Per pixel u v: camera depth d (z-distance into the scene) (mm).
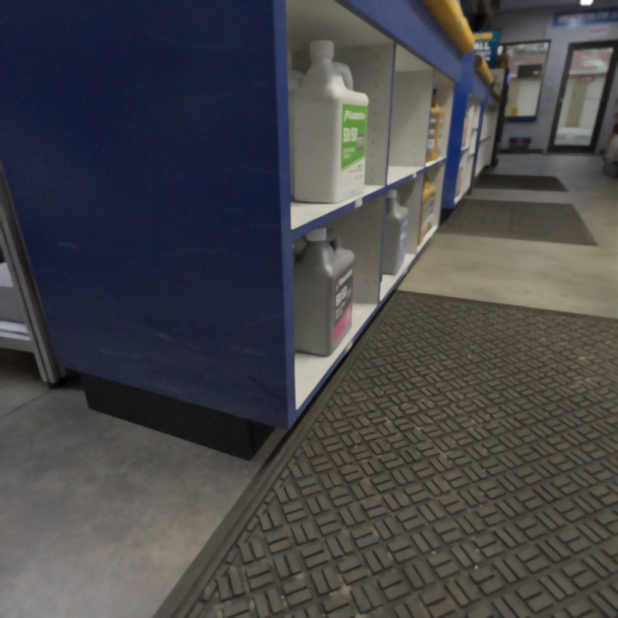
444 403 1020
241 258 675
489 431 927
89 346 926
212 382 811
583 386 1086
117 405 972
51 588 626
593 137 9407
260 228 640
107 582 633
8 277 1153
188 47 578
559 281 1822
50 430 954
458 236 2579
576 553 663
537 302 1610
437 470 825
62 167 757
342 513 733
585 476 805
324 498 763
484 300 1634
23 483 812
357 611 588
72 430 954
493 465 834
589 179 5154
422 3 1106
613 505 747
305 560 654
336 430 934
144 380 893
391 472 819
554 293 1694
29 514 746
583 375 1130
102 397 984
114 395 961
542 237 2506
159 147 658
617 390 1062
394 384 1103
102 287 836
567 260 2102
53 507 760
